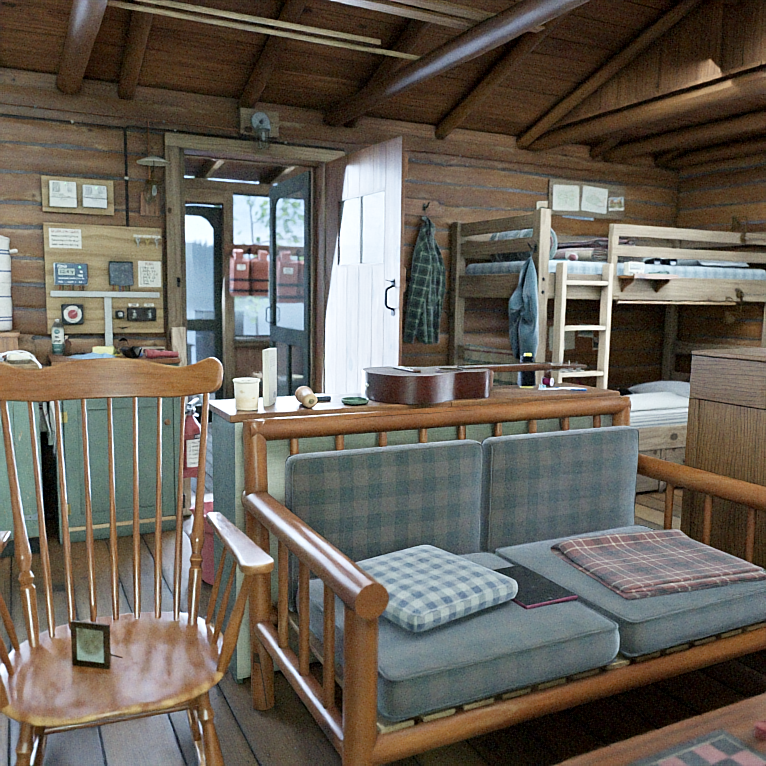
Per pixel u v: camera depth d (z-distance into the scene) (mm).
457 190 4747
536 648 1683
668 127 4707
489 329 4990
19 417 3221
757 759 1191
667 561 2163
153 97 3938
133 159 3861
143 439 3622
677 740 1247
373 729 1506
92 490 3543
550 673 1704
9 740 1980
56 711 1404
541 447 2396
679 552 2241
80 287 3795
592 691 1770
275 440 2157
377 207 4375
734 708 1348
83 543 3520
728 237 4595
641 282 4312
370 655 1478
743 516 2412
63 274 3719
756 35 3461
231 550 1582
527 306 3909
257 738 1998
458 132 4788
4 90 3561
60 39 3482
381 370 2553
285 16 3408
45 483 3850
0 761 1885
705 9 3705
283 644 1955
